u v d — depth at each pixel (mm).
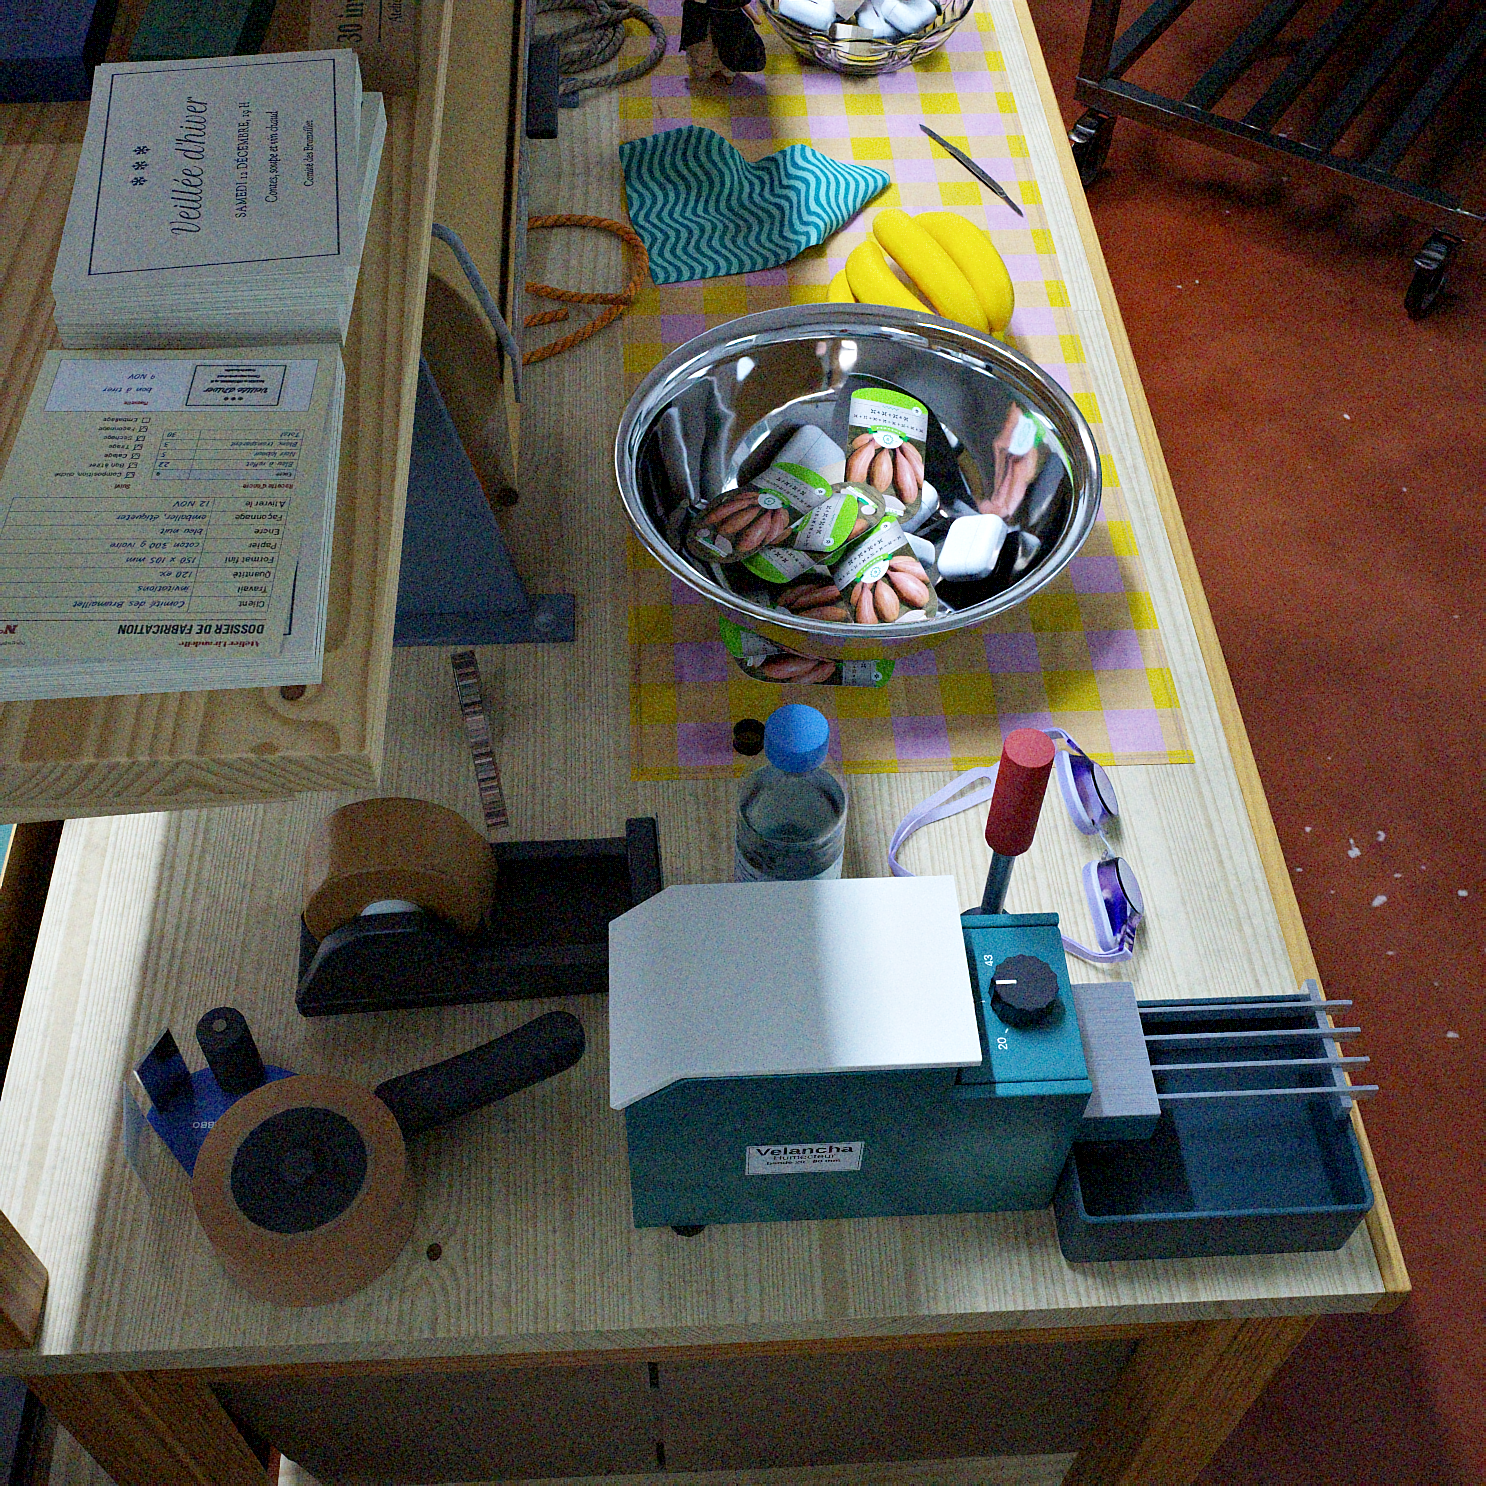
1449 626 2481
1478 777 2312
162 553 569
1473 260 3019
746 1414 1387
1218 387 2796
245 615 552
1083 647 1239
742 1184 919
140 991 1054
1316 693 2398
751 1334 948
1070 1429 1523
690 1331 940
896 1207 954
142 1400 1031
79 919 1085
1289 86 2982
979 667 1226
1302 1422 1786
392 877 971
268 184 670
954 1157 907
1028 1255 960
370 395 643
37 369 649
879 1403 1378
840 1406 1380
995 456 1289
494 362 1111
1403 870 2217
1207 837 1139
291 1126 940
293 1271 892
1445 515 2622
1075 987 956
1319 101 3323
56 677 543
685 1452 1521
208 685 552
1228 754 1182
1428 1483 1751
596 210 1555
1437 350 2864
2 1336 901
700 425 1285
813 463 1304
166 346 657
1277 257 3014
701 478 1290
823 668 1219
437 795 1149
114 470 593
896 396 1309
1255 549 2570
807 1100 847
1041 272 1509
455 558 1196
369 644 567
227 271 636
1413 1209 1933
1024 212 1563
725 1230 966
